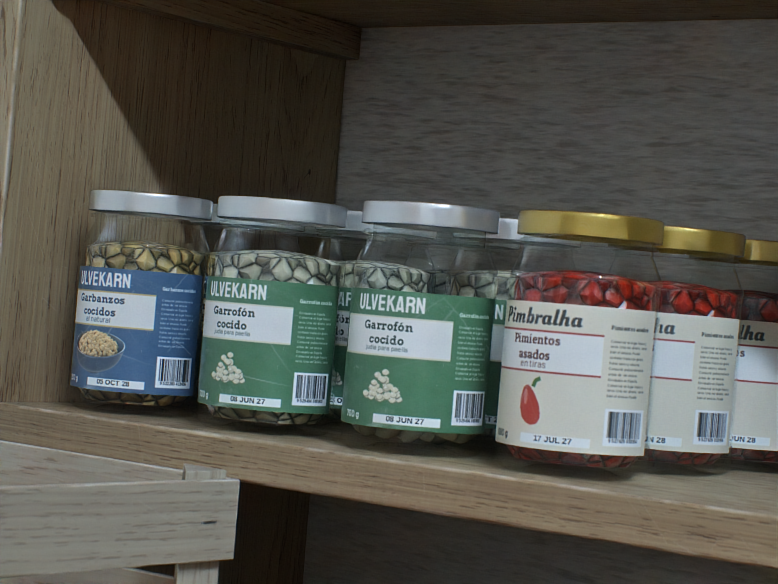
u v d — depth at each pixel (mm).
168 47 1275
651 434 1025
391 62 1403
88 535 848
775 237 1214
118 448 1106
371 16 1352
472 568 1338
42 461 1001
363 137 1415
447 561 1351
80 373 1153
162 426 1089
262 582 1386
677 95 1261
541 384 958
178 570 902
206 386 1094
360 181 1414
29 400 1198
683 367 1023
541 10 1262
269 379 1076
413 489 981
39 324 1200
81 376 1152
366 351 1025
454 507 965
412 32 1393
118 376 1139
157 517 881
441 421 1015
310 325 1083
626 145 1282
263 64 1352
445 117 1372
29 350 1195
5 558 810
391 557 1380
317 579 1419
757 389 1094
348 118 1424
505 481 948
